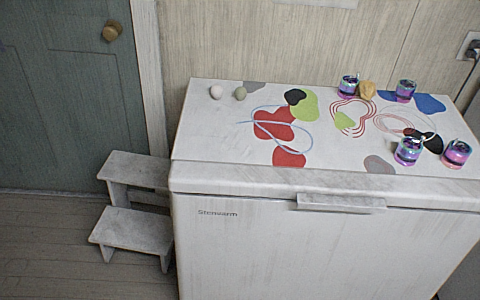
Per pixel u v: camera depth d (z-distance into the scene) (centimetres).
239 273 135.0
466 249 121.7
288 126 123.7
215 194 109.3
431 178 110.7
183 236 121.3
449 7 136.8
